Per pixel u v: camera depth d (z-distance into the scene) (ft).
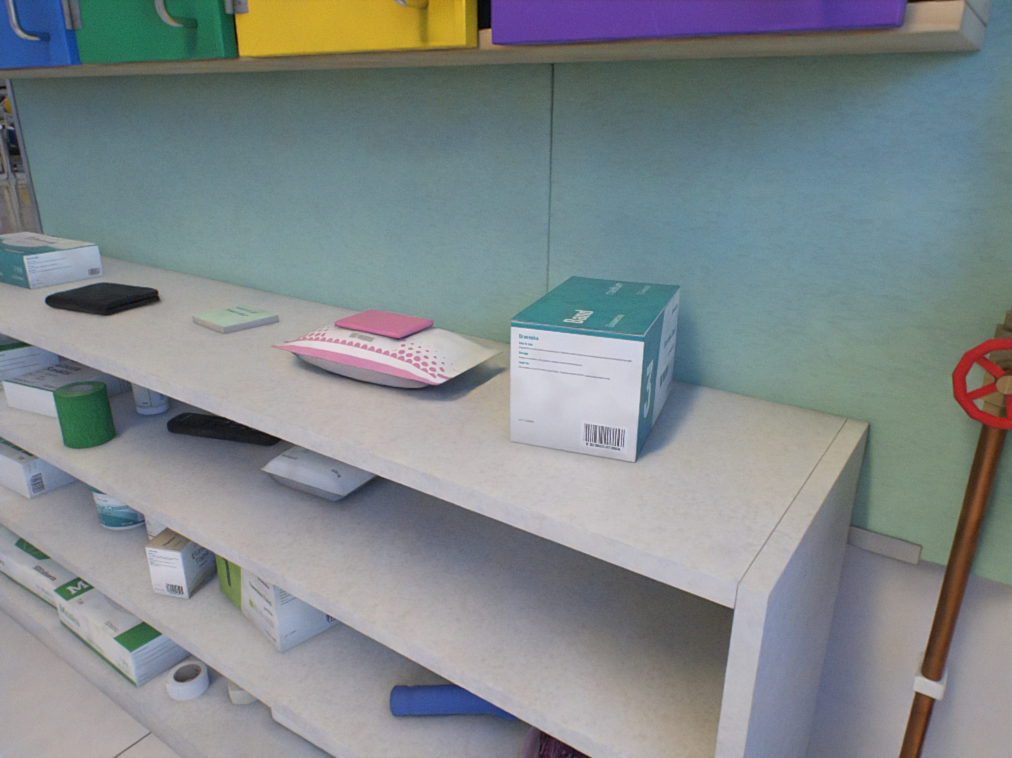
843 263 2.058
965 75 1.782
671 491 1.740
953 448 2.030
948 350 1.969
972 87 1.780
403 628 2.148
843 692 2.537
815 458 1.909
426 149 2.782
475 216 2.740
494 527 2.666
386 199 2.970
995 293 1.872
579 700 1.892
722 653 2.059
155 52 2.559
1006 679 2.217
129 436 3.372
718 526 1.596
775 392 2.274
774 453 1.935
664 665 2.013
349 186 3.067
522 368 1.902
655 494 1.726
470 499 1.756
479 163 2.662
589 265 2.522
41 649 4.134
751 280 2.218
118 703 3.739
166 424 3.501
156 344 2.772
